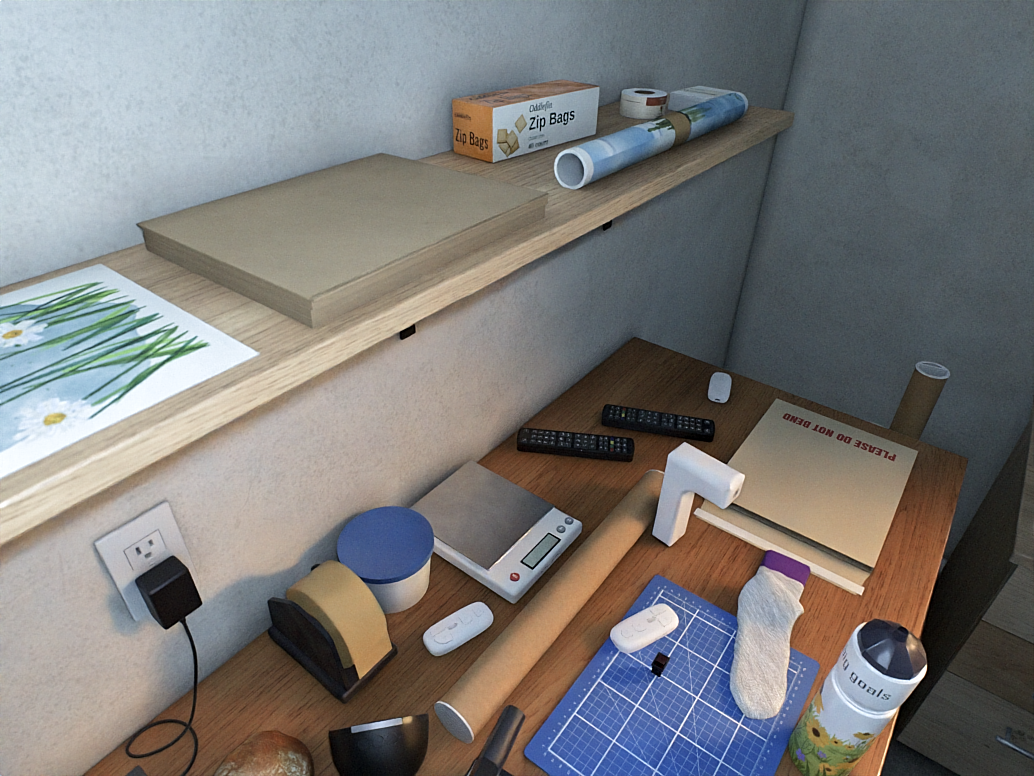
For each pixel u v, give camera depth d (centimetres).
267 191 54.5
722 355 205.1
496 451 107.3
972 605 133.8
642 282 133.4
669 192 128.1
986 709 130.7
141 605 62.5
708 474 80.3
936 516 96.2
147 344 37.8
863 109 155.6
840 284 177.5
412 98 67.7
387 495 89.4
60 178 44.7
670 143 73.7
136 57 45.8
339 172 59.2
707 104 81.2
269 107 55.4
